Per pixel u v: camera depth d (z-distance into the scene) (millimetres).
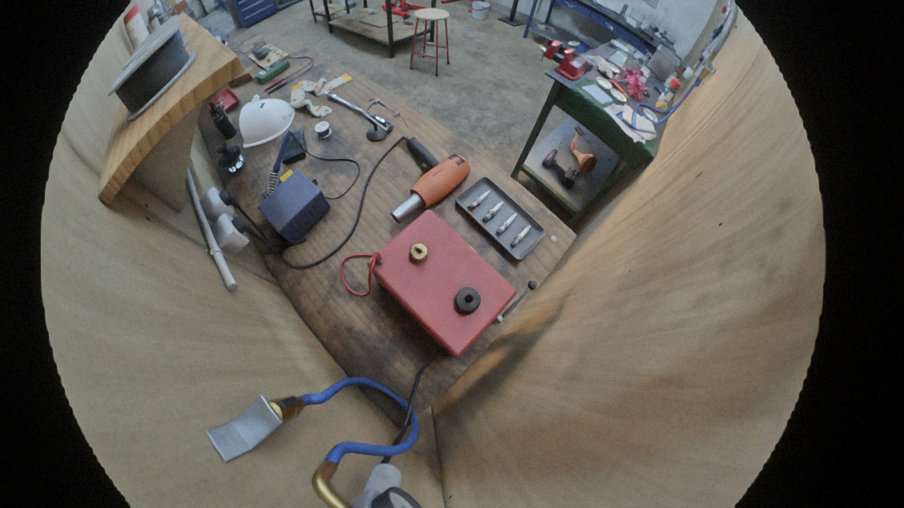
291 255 639
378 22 2392
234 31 3105
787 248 89
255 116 712
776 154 123
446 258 515
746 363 100
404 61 2343
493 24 2861
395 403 531
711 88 492
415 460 416
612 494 134
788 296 74
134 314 123
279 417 164
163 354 134
